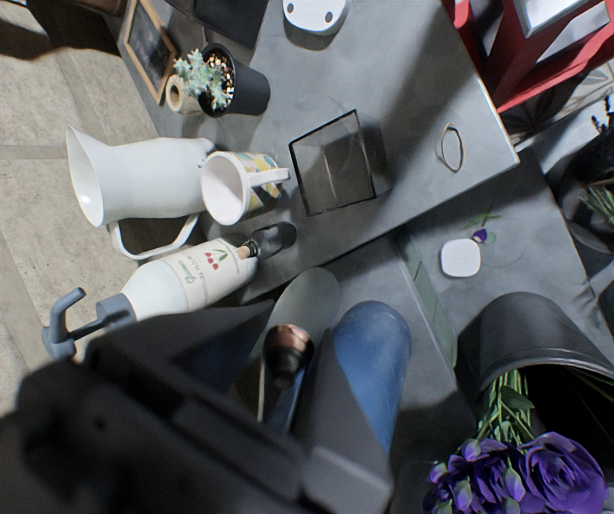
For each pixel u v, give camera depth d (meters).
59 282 0.320
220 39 0.350
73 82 0.423
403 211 0.285
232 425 0.052
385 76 0.255
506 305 0.510
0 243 0.290
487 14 0.529
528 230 0.503
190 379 0.057
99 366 0.060
